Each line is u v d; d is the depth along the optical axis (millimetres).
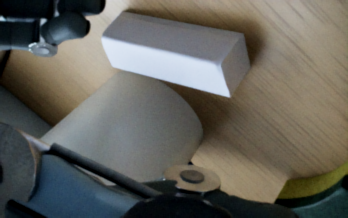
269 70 301
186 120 374
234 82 296
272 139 352
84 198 80
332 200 314
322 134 318
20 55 476
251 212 125
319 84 287
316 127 316
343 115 295
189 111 377
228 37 290
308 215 343
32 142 83
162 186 129
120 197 80
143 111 360
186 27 307
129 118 355
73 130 356
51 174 81
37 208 78
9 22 286
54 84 483
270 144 357
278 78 302
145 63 317
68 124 368
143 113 359
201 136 396
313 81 288
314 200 332
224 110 358
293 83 298
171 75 310
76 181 81
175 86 370
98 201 79
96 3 284
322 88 288
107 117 356
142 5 322
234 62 290
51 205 79
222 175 431
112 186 124
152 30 313
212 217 70
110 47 325
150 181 129
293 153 350
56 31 277
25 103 561
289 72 293
